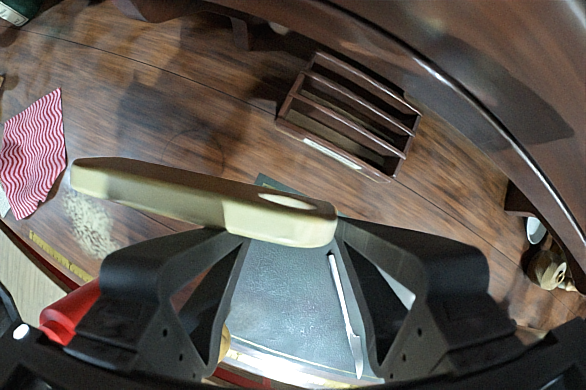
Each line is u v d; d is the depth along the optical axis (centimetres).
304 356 29.6
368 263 9.1
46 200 24.8
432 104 6.1
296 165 26.2
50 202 24.9
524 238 29.6
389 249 5.8
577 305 34.8
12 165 21.4
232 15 15.7
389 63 5.4
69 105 23.4
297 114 24.9
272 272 27.7
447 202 27.8
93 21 21.8
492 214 28.5
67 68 22.5
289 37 24.2
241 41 22.3
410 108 21.7
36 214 24.9
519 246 29.8
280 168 26.2
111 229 26.0
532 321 32.9
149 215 26.1
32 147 23.1
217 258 7.7
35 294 27.7
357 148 25.7
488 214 28.5
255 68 24.5
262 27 23.1
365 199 27.1
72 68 22.6
